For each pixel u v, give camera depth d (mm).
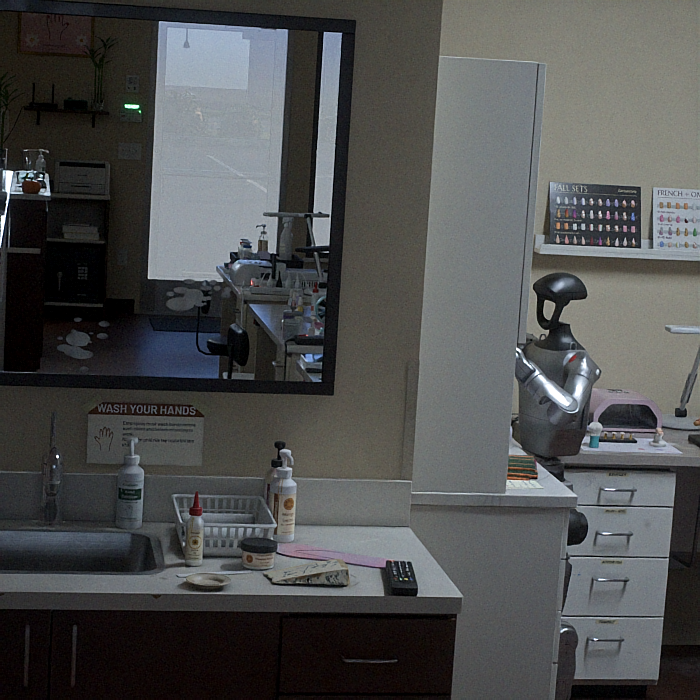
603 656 5628
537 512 4277
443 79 4084
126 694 3486
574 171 5970
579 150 5962
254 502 3952
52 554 3833
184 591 3463
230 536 3754
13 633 3432
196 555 3634
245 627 3504
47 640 3445
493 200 4145
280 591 3502
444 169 4116
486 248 4160
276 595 3478
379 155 3935
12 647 3436
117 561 3857
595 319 6059
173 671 3494
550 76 5908
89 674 3468
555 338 5011
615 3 5906
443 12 5820
